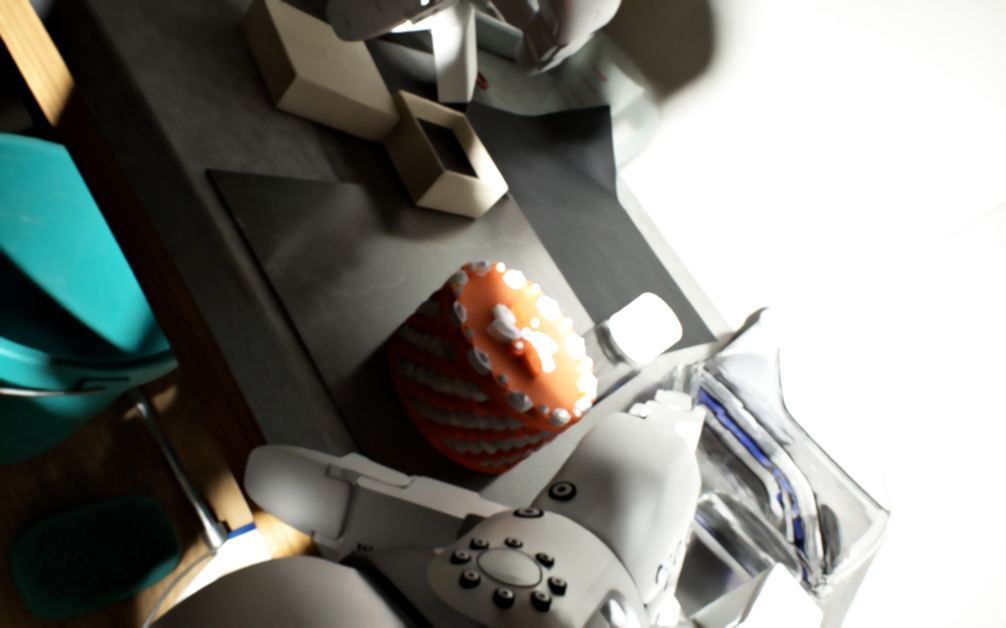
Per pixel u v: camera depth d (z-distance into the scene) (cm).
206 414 44.8
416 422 37.2
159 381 112.2
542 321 42.1
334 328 37.6
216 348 43.8
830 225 75.0
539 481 41.5
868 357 74.2
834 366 68.8
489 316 38.6
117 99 39.8
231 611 13.7
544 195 66.7
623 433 24.8
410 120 50.4
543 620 15.6
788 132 76.5
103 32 40.0
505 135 69.1
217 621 13.5
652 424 26.2
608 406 51.8
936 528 72.6
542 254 59.2
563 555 17.9
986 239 68.4
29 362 73.0
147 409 105.3
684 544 25.5
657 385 59.2
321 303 38.0
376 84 51.0
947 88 69.4
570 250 63.2
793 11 75.7
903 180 71.6
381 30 34.0
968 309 69.7
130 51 40.3
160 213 38.8
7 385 77.7
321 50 48.6
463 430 36.7
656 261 76.2
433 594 15.8
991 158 68.1
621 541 20.6
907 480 73.4
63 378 75.4
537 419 35.7
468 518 23.0
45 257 99.1
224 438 44.0
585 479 22.4
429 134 54.4
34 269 99.9
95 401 86.1
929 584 73.4
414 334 37.9
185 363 45.5
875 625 76.2
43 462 95.6
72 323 104.3
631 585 19.1
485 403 35.7
